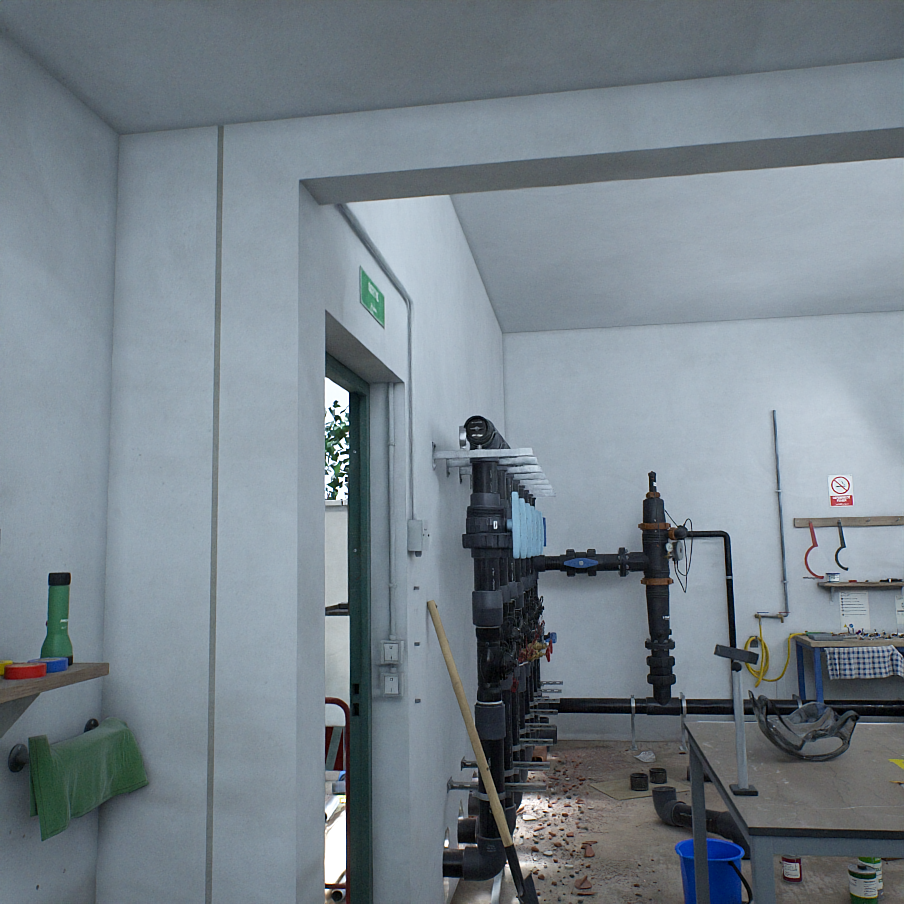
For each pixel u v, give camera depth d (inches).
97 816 72.19
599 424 270.10
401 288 116.28
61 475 68.92
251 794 70.53
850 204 177.76
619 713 243.77
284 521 72.84
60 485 68.74
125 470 75.63
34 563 65.15
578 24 64.10
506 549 157.21
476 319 208.03
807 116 70.07
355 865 111.57
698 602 259.23
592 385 271.88
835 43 67.14
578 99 73.24
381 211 108.94
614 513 266.15
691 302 247.02
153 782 71.91
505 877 151.86
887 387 258.17
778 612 255.41
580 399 271.94
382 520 117.82
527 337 276.93
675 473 264.74
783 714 236.73
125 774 69.22
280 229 76.06
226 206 77.14
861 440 257.53
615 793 201.99
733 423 263.84
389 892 111.85
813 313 261.22
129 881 71.24
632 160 73.87
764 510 259.43
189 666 72.62
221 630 72.56
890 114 69.07
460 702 126.44
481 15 62.80
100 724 70.62
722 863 129.87
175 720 72.25
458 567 163.82
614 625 262.20
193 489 74.44
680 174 76.82
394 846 112.44
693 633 258.40
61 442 69.08
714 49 67.65
